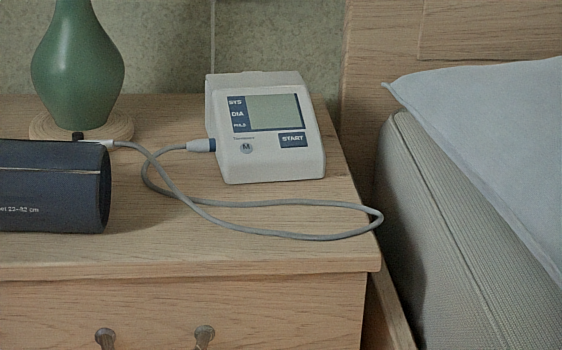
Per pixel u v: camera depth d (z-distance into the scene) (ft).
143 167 3.215
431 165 3.327
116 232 2.891
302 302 2.928
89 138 3.332
